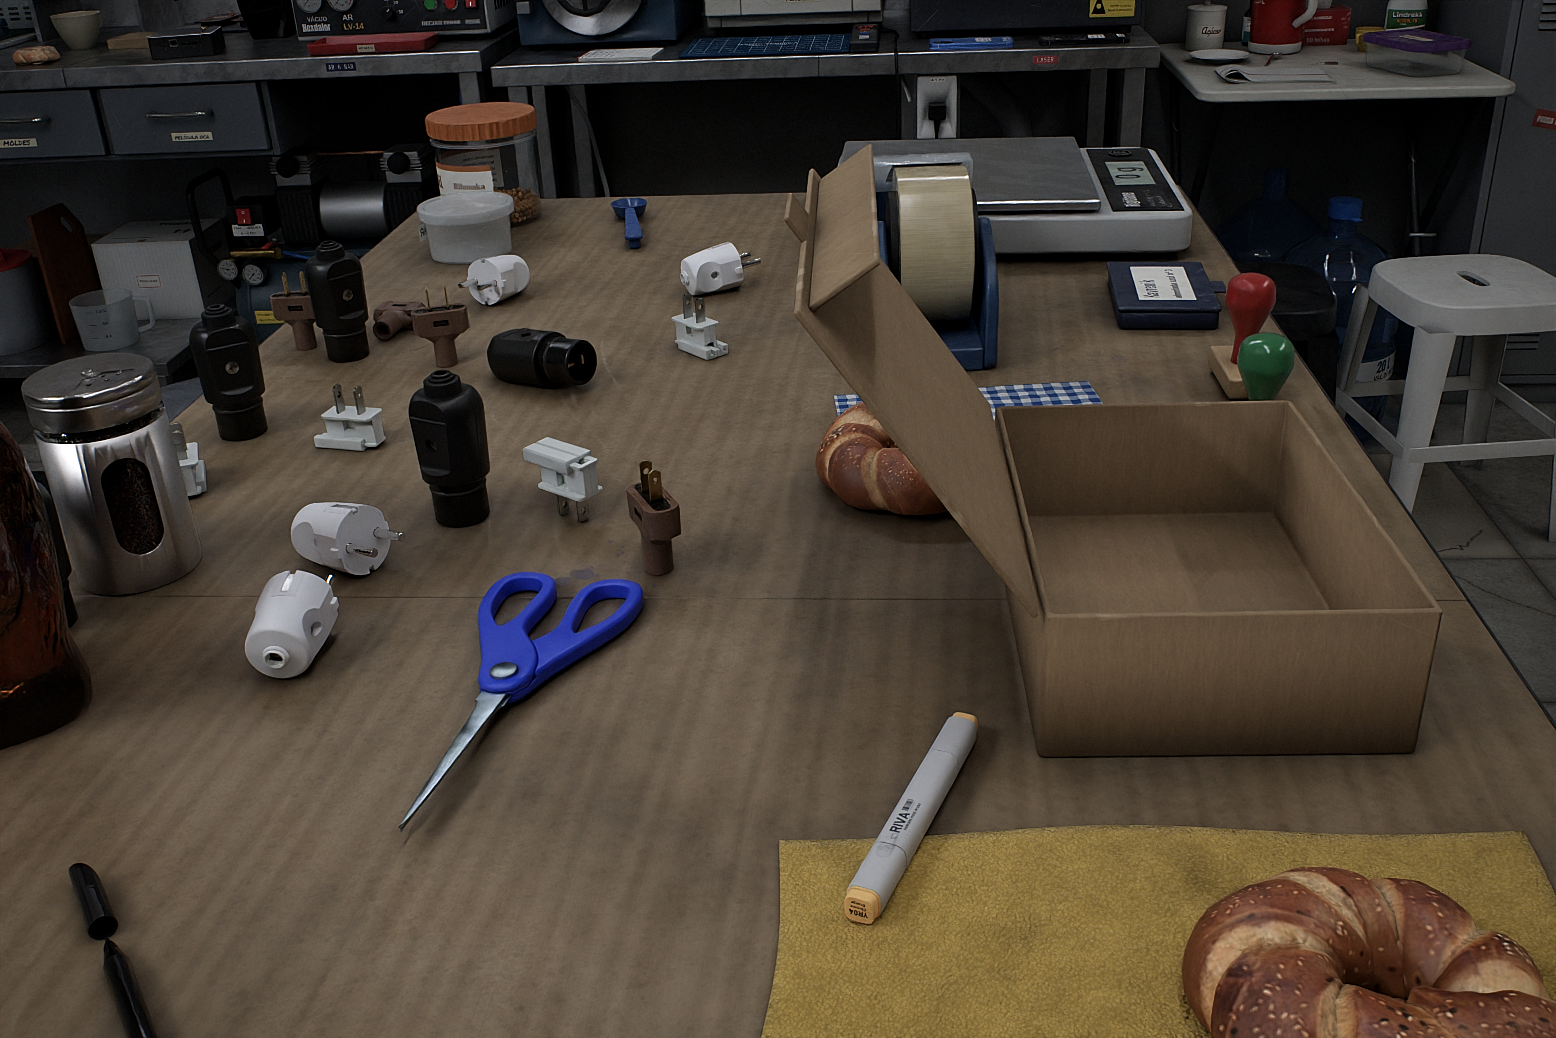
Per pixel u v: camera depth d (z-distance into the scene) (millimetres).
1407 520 736
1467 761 555
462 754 589
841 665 637
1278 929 432
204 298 3368
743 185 3425
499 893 512
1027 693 602
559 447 770
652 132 3385
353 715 618
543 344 942
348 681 643
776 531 757
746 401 922
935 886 504
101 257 3320
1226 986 417
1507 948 424
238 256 3108
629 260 1221
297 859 534
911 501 747
